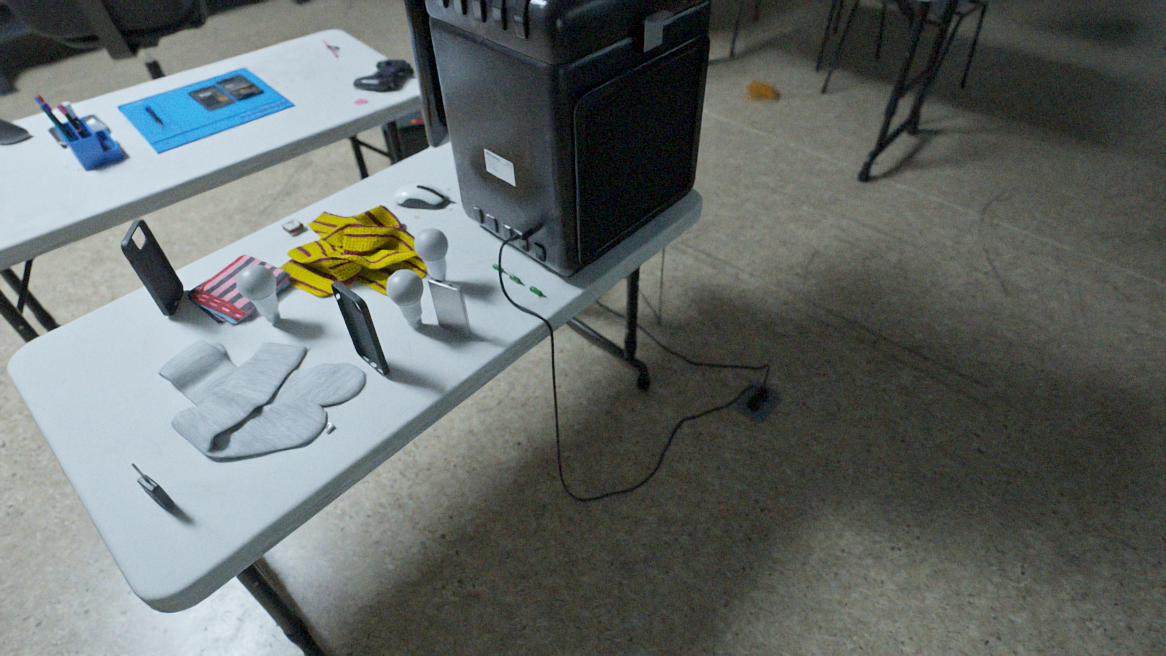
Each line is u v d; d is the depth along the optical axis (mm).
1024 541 1509
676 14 1066
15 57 3498
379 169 2671
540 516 1561
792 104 3053
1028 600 1413
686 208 1396
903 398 1809
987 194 2515
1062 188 2541
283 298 1201
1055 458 1668
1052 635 1362
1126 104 3033
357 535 1529
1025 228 2359
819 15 3851
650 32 1008
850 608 1403
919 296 2105
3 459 1685
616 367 1896
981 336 1976
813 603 1411
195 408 986
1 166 1536
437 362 1086
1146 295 2102
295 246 1311
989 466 1652
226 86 1811
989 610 1399
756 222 2395
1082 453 1678
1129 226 2365
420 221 1369
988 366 1890
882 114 2978
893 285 2143
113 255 2282
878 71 3301
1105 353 1924
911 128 2823
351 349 1108
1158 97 3081
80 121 1545
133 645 1358
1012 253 2258
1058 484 1615
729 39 3605
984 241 2307
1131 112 2978
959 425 1743
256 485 922
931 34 3637
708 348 1947
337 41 2054
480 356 1095
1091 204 2464
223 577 856
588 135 1030
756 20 3766
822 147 2773
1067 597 1417
